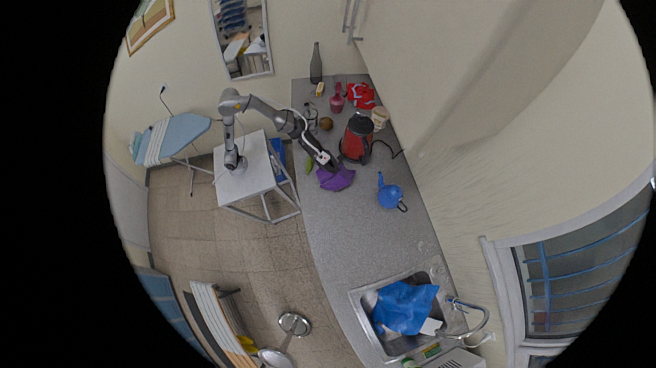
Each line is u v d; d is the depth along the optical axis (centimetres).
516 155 37.7
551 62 17.5
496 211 44.9
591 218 15.0
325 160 57.5
